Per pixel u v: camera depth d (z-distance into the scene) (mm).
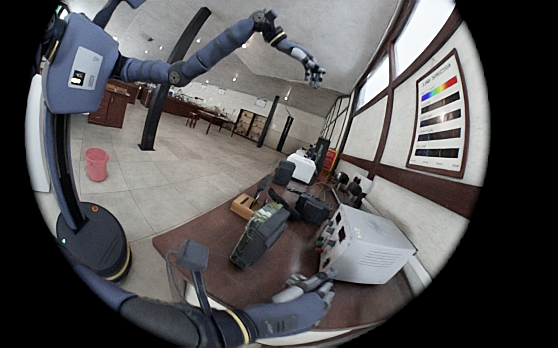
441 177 111
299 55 311
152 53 5936
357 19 739
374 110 936
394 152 485
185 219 997
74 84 106
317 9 940
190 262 61
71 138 579
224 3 1514
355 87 1797
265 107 9166
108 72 250
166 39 3757
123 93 1831
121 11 1480
